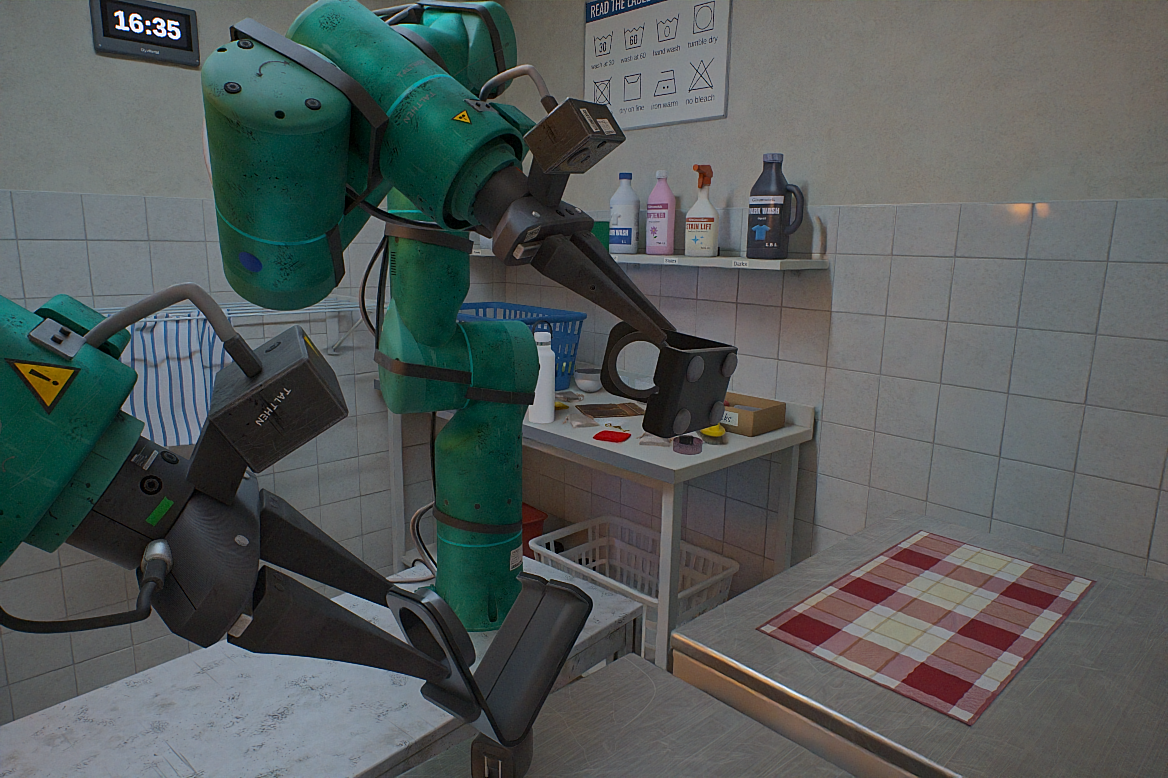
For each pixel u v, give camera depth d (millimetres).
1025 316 1666
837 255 1974
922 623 866
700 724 679
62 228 1993
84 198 2016
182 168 2173
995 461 1751
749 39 2092
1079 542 1645
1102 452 1592
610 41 2463
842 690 735
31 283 1966
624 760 631
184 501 315
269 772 757
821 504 2102
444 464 1019
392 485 2729
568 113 513
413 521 1149
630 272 2525
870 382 1951
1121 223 1517
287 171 534
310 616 320
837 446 2044
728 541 2362
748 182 2153
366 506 2758
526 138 531
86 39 1970
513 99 2867
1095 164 1543
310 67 534
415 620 420
